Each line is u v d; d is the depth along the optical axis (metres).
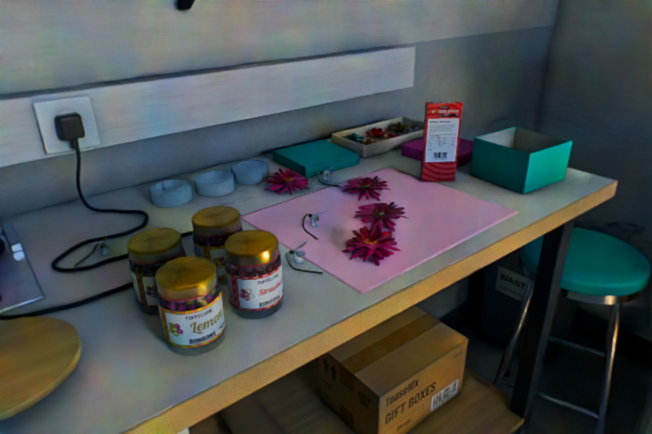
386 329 1.259
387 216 0.775
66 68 0.827
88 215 0.842
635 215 1.643
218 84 0.946
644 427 1.280
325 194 0.904
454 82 1.454
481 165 0.947
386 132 1.193
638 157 1.585
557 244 1.011
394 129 1.220
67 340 0.514
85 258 0.708
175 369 0.504
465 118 1.545
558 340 1.538
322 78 1.091
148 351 0.530
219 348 0.532
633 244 1.674
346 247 0.725
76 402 0.467
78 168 0.818
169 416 0.458
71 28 0.813
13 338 0.519
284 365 0.532
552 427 1.520
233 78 0.960
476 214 0.817
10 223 0.783
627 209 1.658
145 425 0.445
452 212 0.826
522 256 1.292
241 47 1.007
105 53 0.856
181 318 0.499
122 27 0.859
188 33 0.932
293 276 0.658
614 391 1.646
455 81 1.455
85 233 0.782
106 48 0.855
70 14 0.805
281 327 0.562
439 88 1.422
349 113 1.244
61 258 0.707
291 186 0.915
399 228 0.777
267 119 1.102
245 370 0.501
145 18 0.877
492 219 0.799
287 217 0.820
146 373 0.500
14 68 0.783
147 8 0.873
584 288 1.153
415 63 1.329
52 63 0.813
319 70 1.079
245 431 1.111
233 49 0.998
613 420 1.540
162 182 0.918
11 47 0.772
